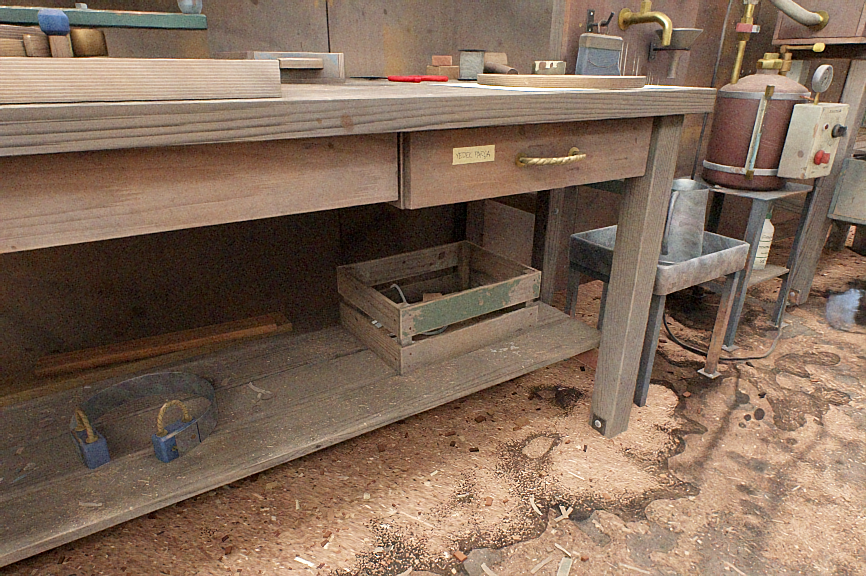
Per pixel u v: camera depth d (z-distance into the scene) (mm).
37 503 814
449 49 1549
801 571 996
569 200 2027
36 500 819
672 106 980
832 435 1365
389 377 1170
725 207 2637
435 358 1192
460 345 1224
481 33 1588
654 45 1493
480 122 764
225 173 658
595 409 1341
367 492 1155
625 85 934
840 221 1985
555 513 1119
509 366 1196
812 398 1516
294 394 1087
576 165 950
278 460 921
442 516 1102
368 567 991
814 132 1538
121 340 1330
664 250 1426
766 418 1428
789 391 1548
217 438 958
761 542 1056
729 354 1743
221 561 994
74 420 937
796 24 1812
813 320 1984
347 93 728
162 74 555
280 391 1097
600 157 976
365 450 1278
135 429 979
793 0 1805
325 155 719
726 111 1673
